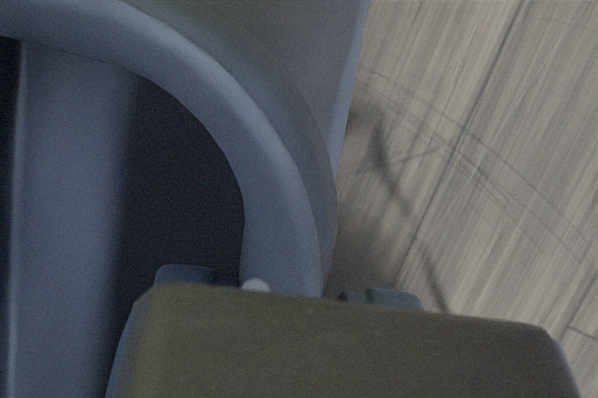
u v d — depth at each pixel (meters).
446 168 0.271
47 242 0.307
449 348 0.081
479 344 0.082
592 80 0.253
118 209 0.296
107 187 0.295
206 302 0.082
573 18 0.249
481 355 0.080
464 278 0.282
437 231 0.279
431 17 0.258
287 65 0.176
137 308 0.083
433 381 0.076
